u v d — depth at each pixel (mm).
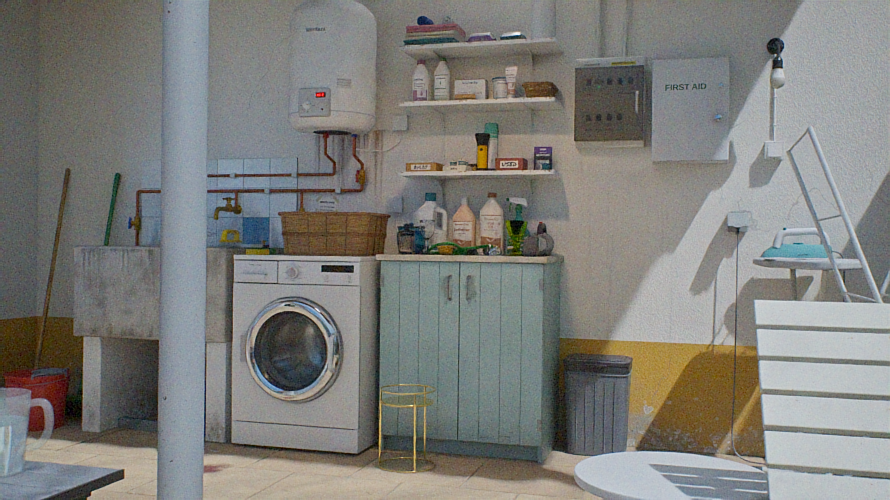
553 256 3862
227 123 4529
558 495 3160
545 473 3465
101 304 4036
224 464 3543
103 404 4121
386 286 3793
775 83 3630
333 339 3631
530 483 3316
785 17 3771
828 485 1340
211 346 3932
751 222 3809
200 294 771
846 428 1414
